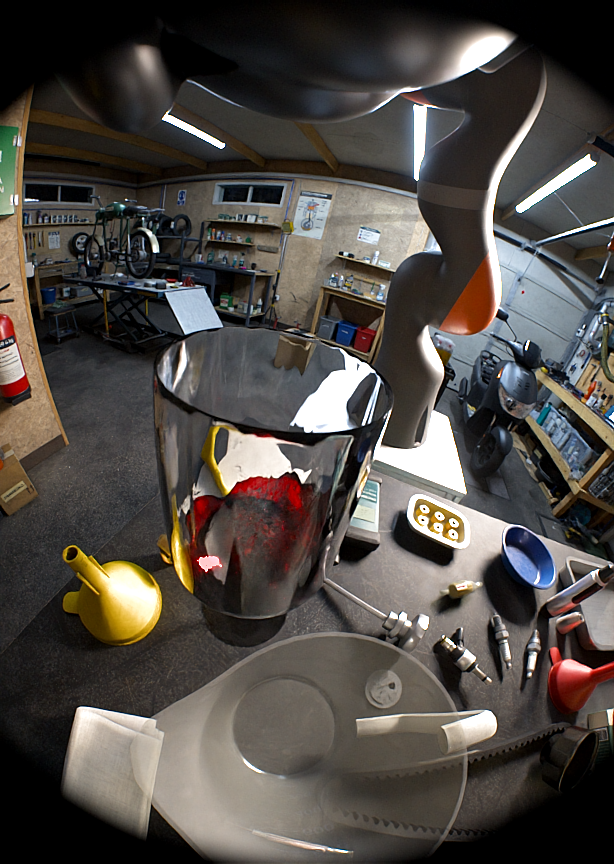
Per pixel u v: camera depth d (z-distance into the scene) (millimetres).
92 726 83
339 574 267
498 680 172
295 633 205
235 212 3360
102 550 213
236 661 172
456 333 494
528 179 1359
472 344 3272
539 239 2216
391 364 551
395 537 324
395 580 272
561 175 914
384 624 208
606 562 326
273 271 3722
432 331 3406
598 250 1627
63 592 163
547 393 3105
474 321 436
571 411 2045
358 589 256
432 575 283
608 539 1474
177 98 1167
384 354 567
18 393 759
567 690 134
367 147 1954
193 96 1172
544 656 189
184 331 2138
